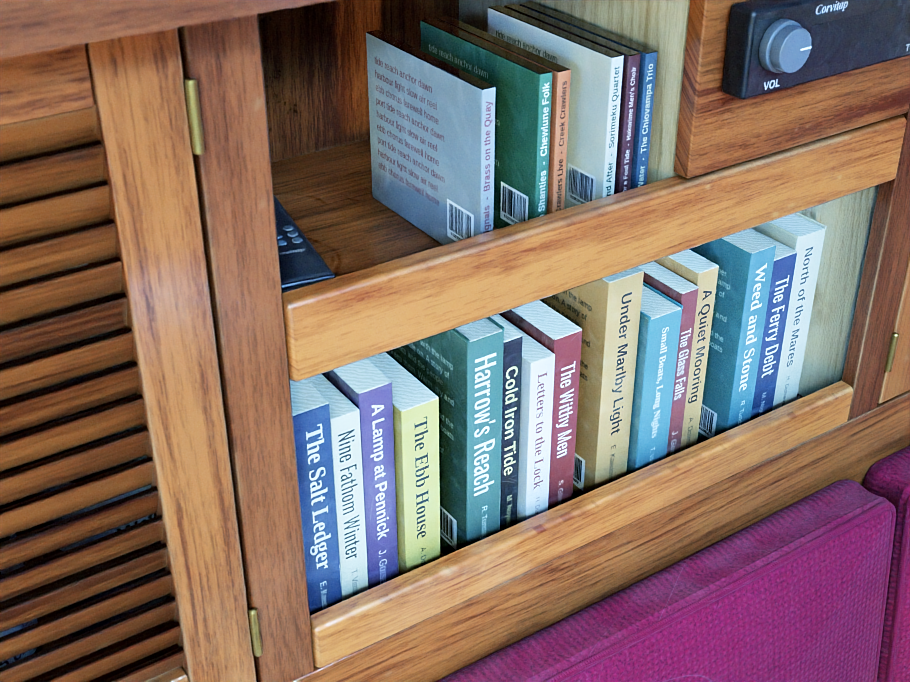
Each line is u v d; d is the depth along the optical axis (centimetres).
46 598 68.6
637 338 93.0
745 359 100.8
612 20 84.7
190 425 68.6
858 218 102.9
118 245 61.6
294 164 96.2
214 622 76.2
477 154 76.9
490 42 82.5
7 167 56.7
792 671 106.5
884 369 108.5
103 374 64.5
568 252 79.3
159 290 63.7
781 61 77.4
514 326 90.8
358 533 84.6
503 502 92.6
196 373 67.3
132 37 57.1
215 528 72.9
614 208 80.1
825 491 110.5
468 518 90.5
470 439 86.9
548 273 79.1
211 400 68.7
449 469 90.4
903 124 93.8
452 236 82.5
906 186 98.0
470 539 91.7
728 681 101.8
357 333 72.3
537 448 90.8
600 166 83.8
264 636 79.2
